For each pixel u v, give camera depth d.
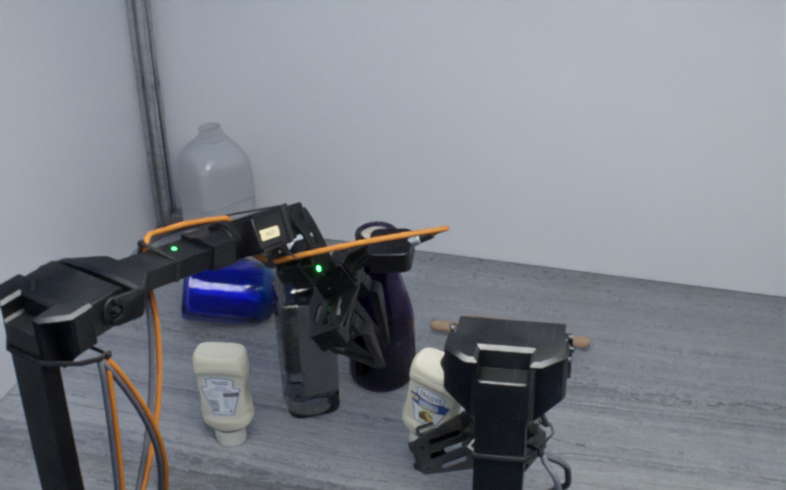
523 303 1.792
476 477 0.906
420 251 1.934
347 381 1.631
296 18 1.777
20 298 0.959
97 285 0.975
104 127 1.803
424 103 1.792
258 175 1.948
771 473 1.436
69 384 1.635
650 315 1.754
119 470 1.013
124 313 0.976
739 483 1.423
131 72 1.865
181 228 1.164
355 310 1.338
